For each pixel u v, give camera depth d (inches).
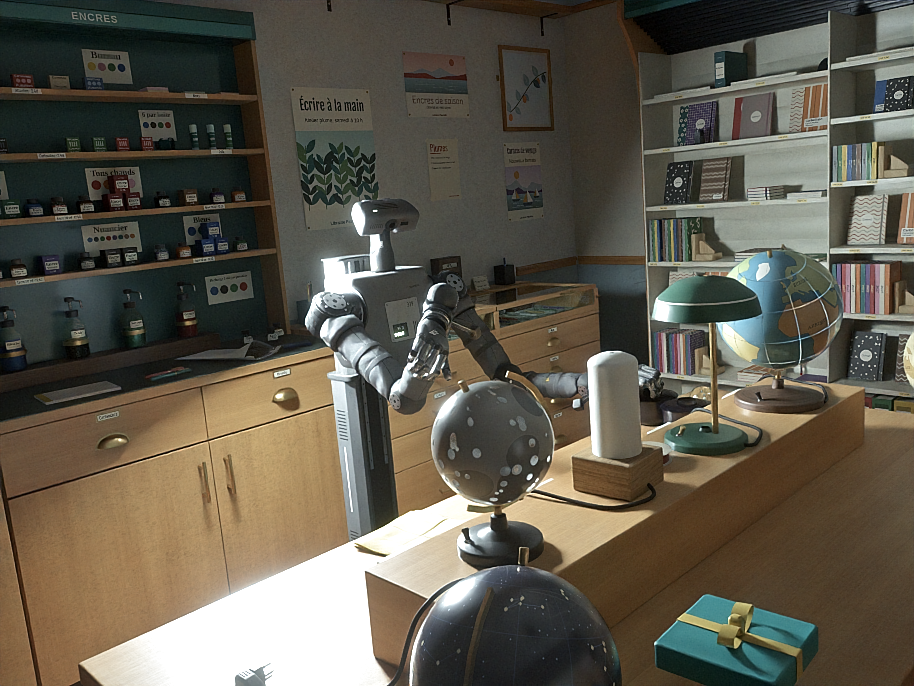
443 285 70.69
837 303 63.03
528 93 173.28
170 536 101.03
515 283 168.48
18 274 102.49
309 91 135.12
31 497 89.38
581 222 186.89
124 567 97.24
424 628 29.56
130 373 106.89
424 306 70.20
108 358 110.09
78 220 110.48
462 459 40.76
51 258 105.40
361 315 85.65
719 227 162.10
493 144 167.36
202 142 122.14
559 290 163.96
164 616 101.26
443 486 132.44
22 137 105.00
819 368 153.04
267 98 129.99
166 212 113.66
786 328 62.24
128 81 113.86
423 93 152.70
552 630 27.47
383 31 145.37
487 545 43.25
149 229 117.40
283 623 48.75
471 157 163.14
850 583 48.02
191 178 121.31
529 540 43.62
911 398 135.20
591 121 179.92
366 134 144.01
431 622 29.31
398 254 151.47
